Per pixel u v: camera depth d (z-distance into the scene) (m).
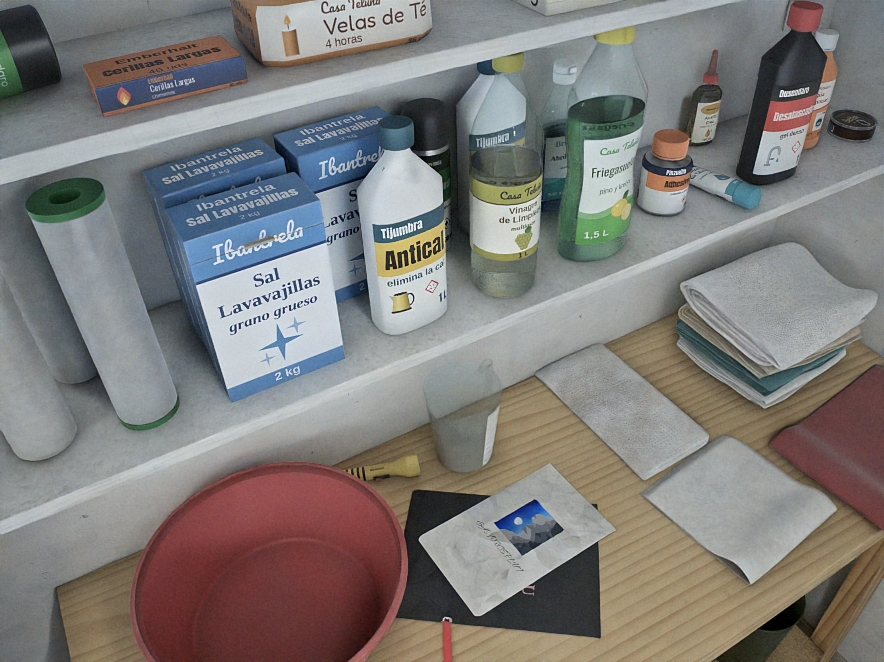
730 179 1.026
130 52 0.650
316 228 0.699
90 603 1.029
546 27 0.665
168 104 0.556
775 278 1.292
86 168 0.762
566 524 1.108
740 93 1.227
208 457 1.068
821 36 1.052
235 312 0.704
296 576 1.051
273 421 0.760
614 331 1.420
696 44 1.112
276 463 1.052
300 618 1.002
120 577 1.060
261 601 1.022
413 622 0.997
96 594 1.039
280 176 0.722
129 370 0.688
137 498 1.042
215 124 0.560
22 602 1.037
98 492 0.694
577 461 1.203
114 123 0.533
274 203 0.682
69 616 1.014
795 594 1.016
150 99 0.552
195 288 0.679
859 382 1.312
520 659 0.953
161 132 0.543
